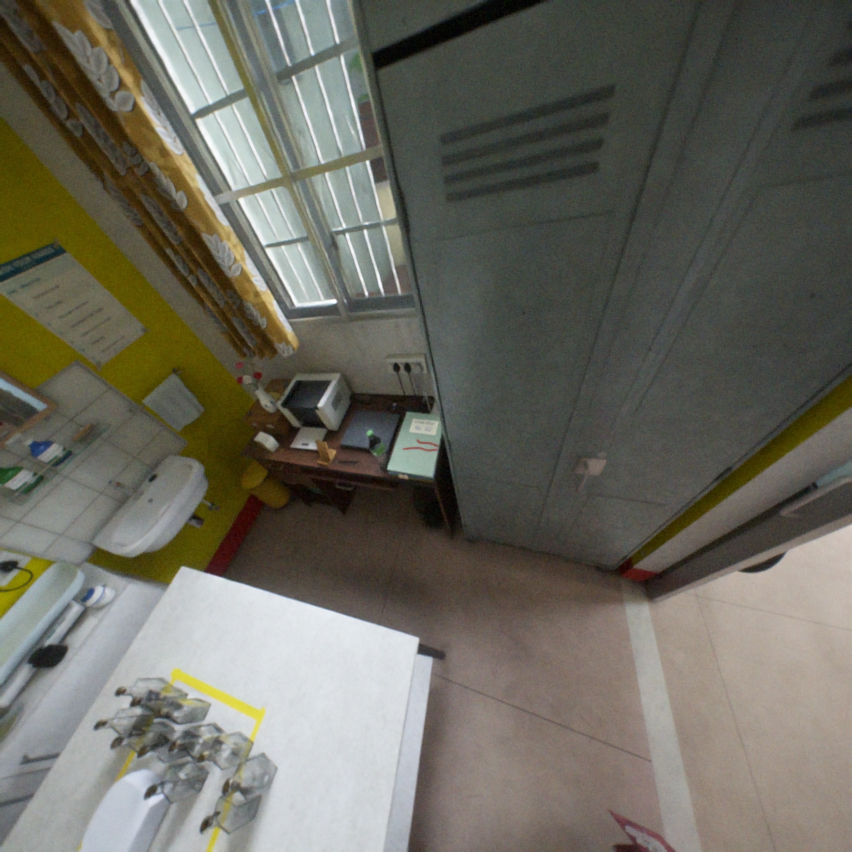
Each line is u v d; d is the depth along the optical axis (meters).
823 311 0.425
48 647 1.031
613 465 0.824
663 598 1.316
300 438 1.565
